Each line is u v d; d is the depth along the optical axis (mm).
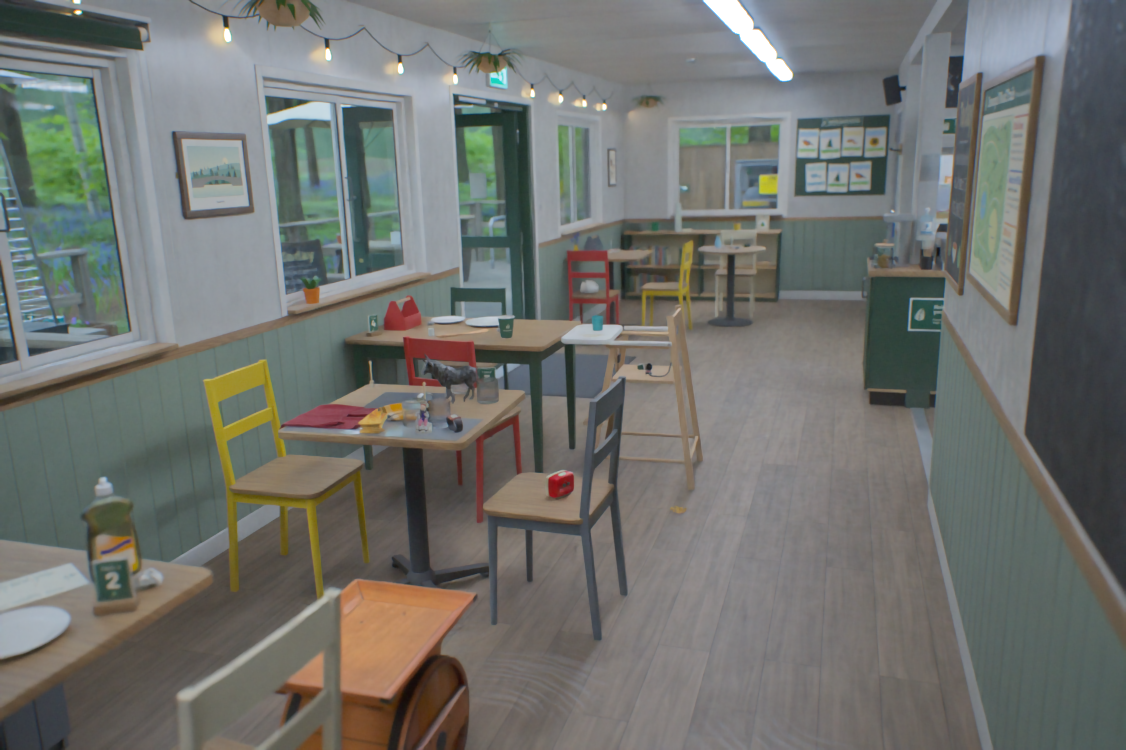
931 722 2646
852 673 2900
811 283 10319
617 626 3223
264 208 4127
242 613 3400
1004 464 2381
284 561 3835
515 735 2631
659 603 3380
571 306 8064
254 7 3630
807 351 7622
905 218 5778
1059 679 1733
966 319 3272
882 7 5452
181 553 3705
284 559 3855
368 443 3017
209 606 3463
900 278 5698
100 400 3266
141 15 3382
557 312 8415
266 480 3494
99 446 3272
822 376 6754
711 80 10130
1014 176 2389
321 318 4607
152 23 3435
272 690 1519
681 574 3610
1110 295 1488
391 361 5344
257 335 4111
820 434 5361
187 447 3708
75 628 1809
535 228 7711
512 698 2811
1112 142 1527
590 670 2951
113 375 3315
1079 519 1608
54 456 3090
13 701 1580
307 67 4404
